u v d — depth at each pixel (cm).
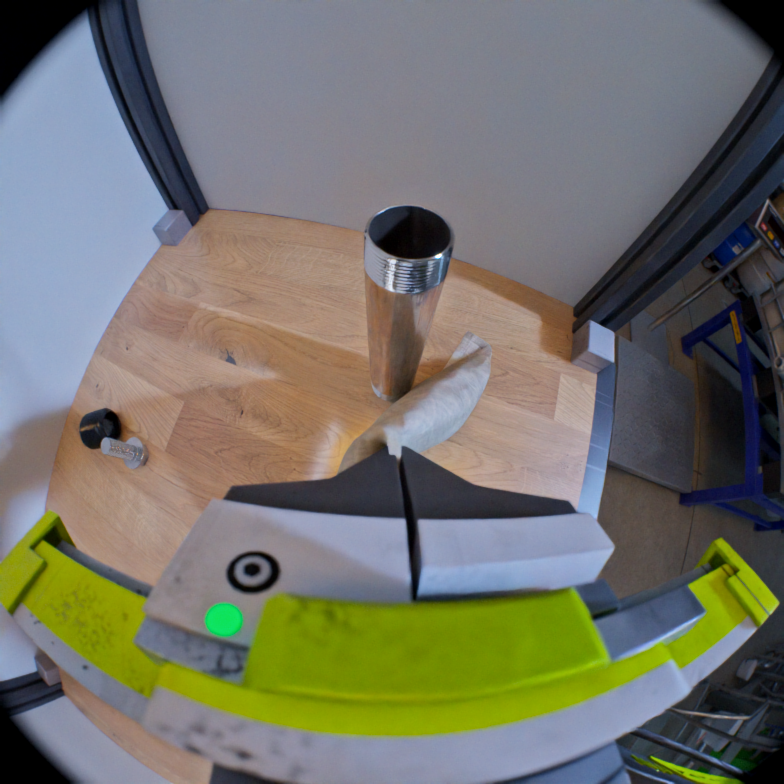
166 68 11.0
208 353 27.6
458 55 12.0
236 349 28.0
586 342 28.1
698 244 14.8
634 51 6.3
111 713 11.4
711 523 107.0
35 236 11.3
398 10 8.9
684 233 14.8
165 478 23.6
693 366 133.9
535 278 31.6
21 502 15.0
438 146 20.5
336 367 28.3
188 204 29.4
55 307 17.9
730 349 146.0
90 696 11.3
